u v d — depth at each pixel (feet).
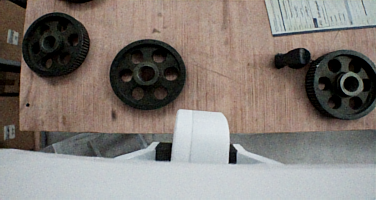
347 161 3.157
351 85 0.619
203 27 0.682
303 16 0.662
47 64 0.709
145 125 0.677
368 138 3.153
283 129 0.651
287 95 0.656
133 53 0.681
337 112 0.596
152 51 0.656
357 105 0.627
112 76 0.641
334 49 0.654
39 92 0.705
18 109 2.843
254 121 0.658
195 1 0.688
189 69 0.678
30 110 0.704
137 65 0.628
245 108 0.662
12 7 2.642
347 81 0.634
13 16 2.681
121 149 3.381
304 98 0.652
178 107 0.674
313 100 0.631
